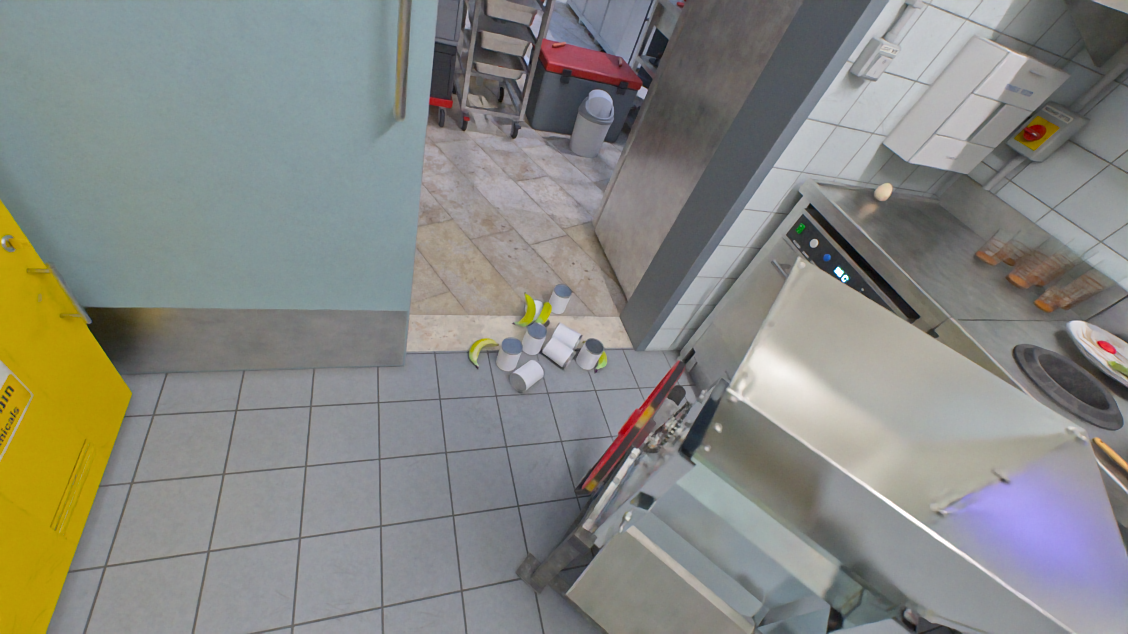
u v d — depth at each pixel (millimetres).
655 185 1942
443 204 2316
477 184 2518
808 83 1209
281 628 1075
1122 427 971
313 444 1369
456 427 1534
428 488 1378
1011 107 1253
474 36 2477
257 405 1399
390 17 827
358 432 1431
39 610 898
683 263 1691
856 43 1129
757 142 1368
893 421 698
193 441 1284
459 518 1346
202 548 1133
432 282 1940
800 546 732
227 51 809
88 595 1021
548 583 1243
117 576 1055
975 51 1186
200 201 1003
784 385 747
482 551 1305
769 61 1326
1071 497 566
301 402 1443
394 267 1270
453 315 1849
